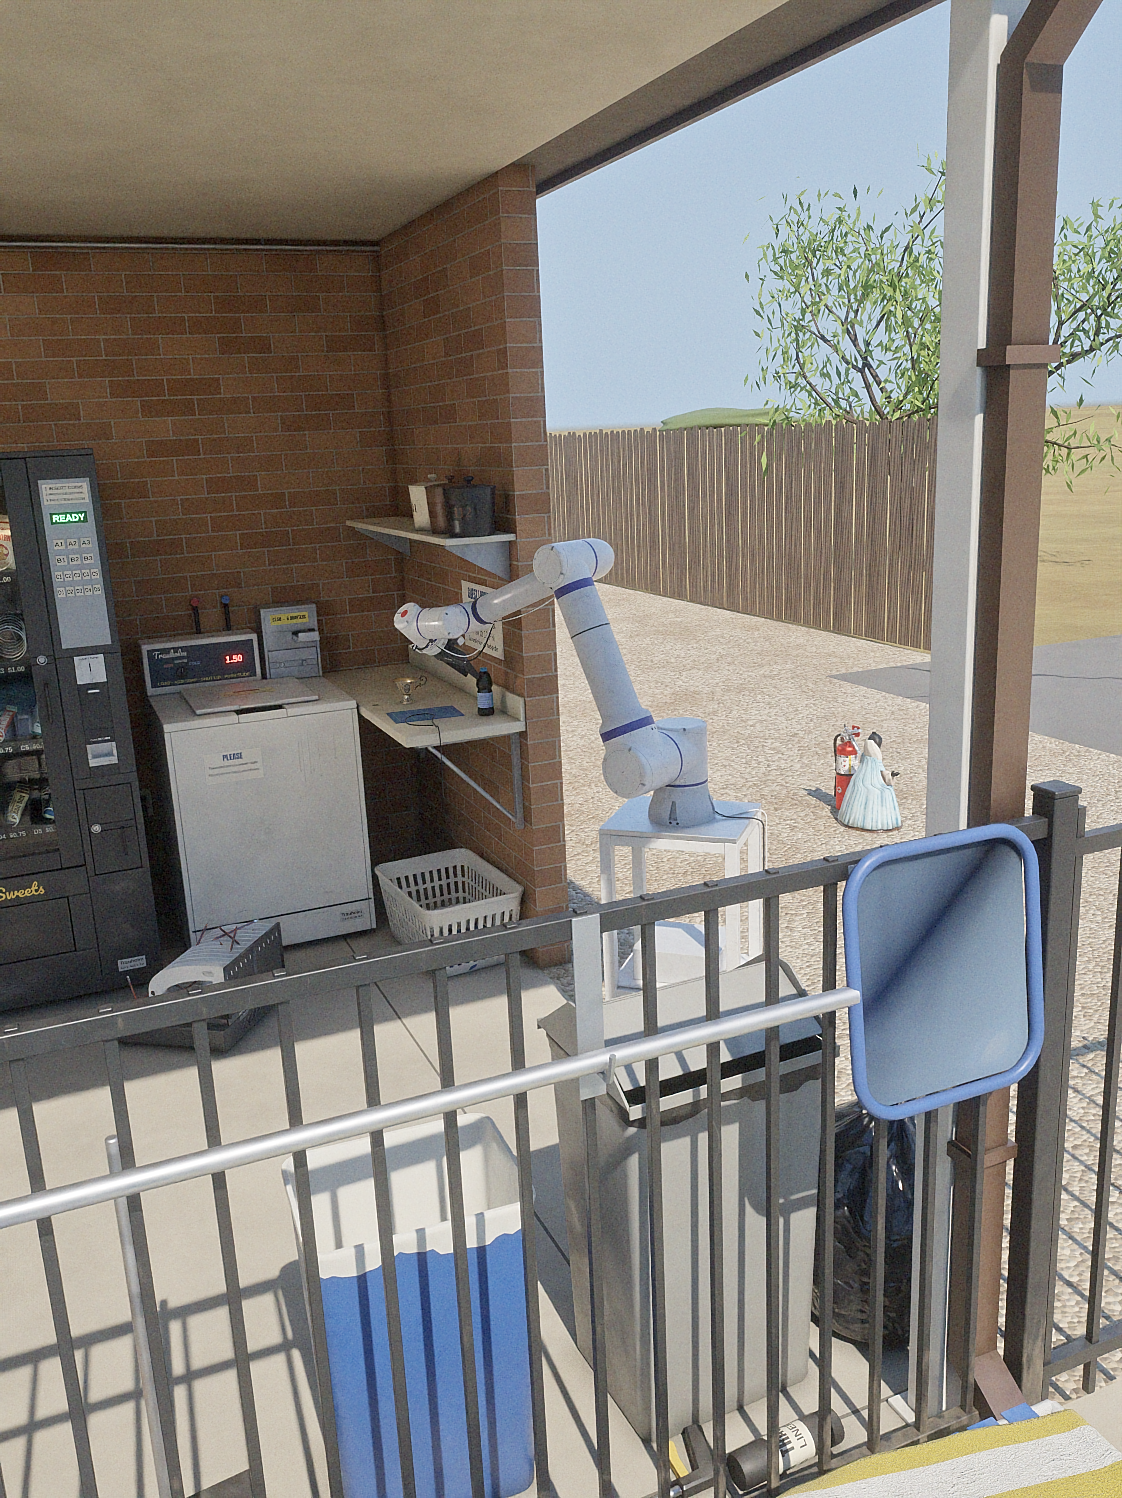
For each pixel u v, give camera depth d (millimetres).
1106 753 6723
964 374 1834
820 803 6083
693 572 12958
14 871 4053
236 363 4810
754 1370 2366
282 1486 2248
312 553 5083
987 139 1732
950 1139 2125
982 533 1860
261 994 1477
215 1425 2395
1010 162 1710
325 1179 2239
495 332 3906
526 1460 2194
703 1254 2236
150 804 5020
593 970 1651
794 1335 2391
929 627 9653
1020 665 1889
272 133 3139
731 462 11963
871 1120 2559
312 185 3800
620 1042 2177
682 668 9605
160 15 2246
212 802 4364
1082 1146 3167
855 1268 2468
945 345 1863
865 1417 2342
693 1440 2272
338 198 4023
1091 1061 3575
